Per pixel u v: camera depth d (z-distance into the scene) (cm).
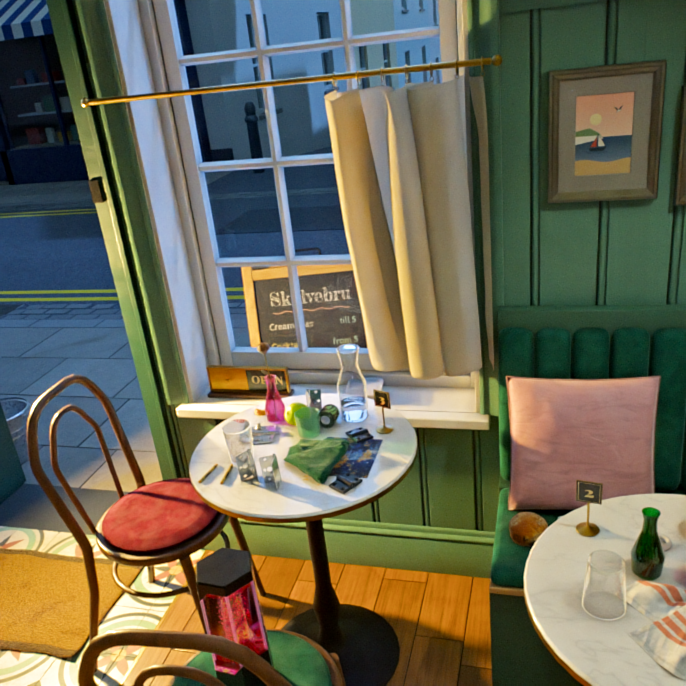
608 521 150.0
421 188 182.5
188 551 203.3
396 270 200.5
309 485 174.1
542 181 187.4
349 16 202.0
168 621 241.5
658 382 185.4
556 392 188.2
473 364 203.8
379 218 194.4
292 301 243.3
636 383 185.3
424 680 208.5
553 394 188.2
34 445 196.0
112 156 215.0
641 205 183.4
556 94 176.1
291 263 237.2
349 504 165.8
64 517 202.0
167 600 250.8
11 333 525.2
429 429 227.5
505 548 187.3
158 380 247.9
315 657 159.9
